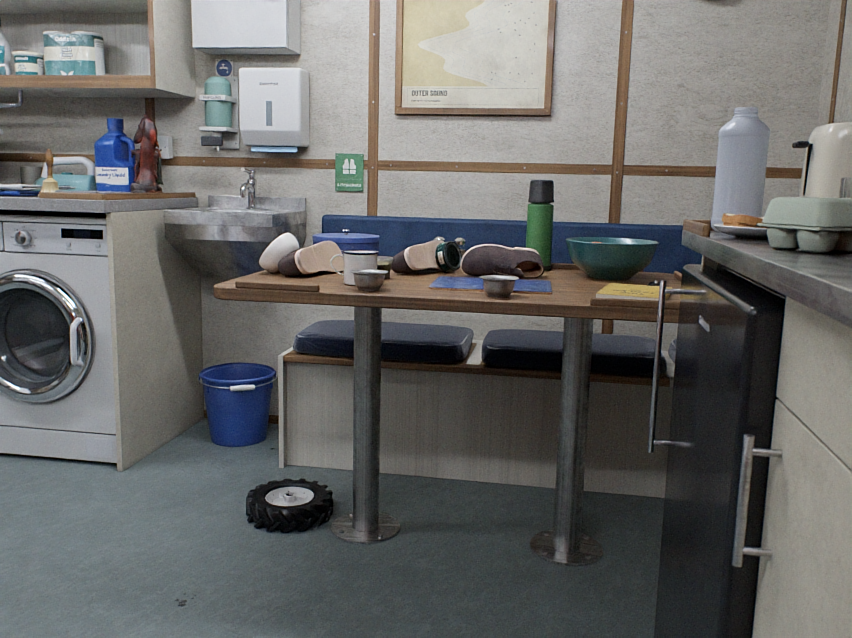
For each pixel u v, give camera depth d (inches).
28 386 102.22
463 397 100.06
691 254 106.36
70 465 103.91
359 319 81.91
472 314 115.00
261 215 103.16
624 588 75.45
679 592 52.41
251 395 111.08
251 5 107.21
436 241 85.06
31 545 81.39
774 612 36.20
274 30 107.21
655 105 105.95
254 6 107.16
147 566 77.54
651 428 58.92
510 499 96.04
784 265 32.30
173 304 113.21
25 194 101.02
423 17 108.89
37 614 68.73
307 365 103.08
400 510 92.06
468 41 108.35
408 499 95.31
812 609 31.17
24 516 88.21
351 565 78.65
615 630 68.29
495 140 110.38
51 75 108.25
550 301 65.59
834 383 29.98
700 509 46.70
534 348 97.49
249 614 69.42
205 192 119.18
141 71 117.31
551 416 98.45
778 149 104.16
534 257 81.27
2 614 68.62
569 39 106.51
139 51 116.87
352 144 114.04
